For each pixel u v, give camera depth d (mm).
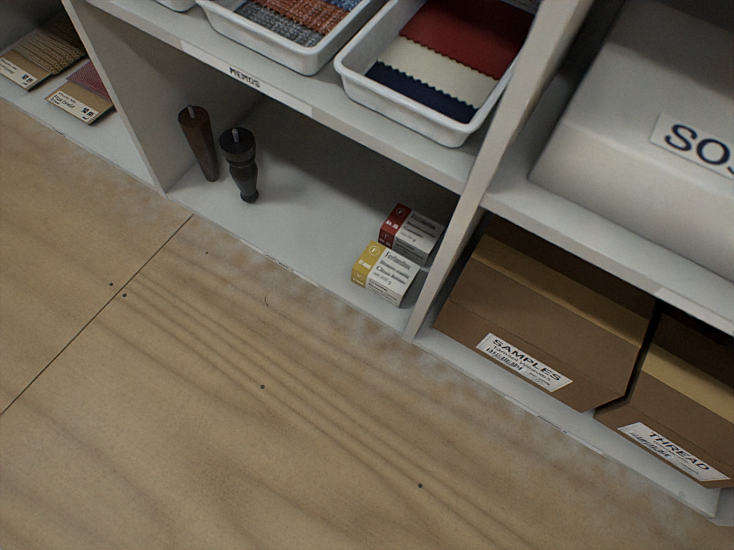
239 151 729
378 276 765
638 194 385
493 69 486
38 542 691
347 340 866
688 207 371
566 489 779
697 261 404
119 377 806
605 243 411
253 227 843
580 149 382
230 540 710
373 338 872
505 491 770
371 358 854
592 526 757
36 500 715
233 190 876
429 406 823
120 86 660
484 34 509
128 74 662
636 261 405
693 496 694
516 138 442
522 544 737
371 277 763
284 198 876
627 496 781
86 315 850
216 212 852
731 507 664
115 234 928
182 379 812
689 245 397
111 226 936
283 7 509
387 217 875
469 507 756
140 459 751
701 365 681
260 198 872
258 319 871
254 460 763
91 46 594
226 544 708
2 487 719
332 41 449
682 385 663
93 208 951
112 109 942
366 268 770
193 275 901
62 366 807
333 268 818
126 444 759
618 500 777
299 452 773
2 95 937
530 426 821
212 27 498
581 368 644
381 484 761
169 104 760
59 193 961
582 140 374
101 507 717
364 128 450
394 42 497
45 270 883
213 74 816
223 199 865
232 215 851
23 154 997
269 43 456
